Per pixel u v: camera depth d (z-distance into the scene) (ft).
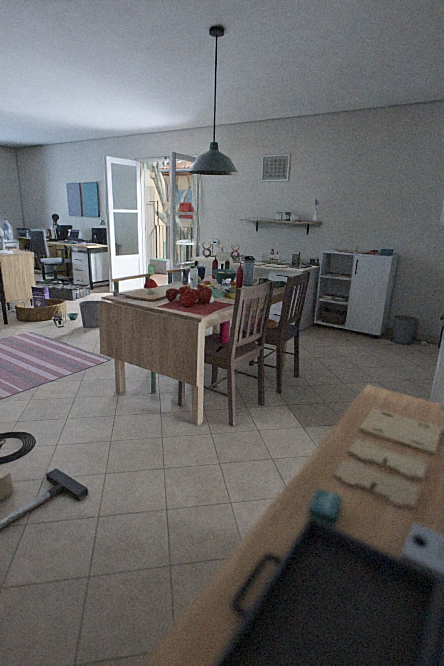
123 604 4.532
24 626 4.258
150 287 8.937
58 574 4.873
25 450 7.286
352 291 14.727
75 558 5.103
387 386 10.642
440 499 2.705
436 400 7.892
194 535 5.531
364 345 13.978
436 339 14.412
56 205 25.559
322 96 12.820
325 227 15.856
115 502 6.100
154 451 7.422
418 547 2.214
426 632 1.768
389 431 3.489
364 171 14.563
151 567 5.013
